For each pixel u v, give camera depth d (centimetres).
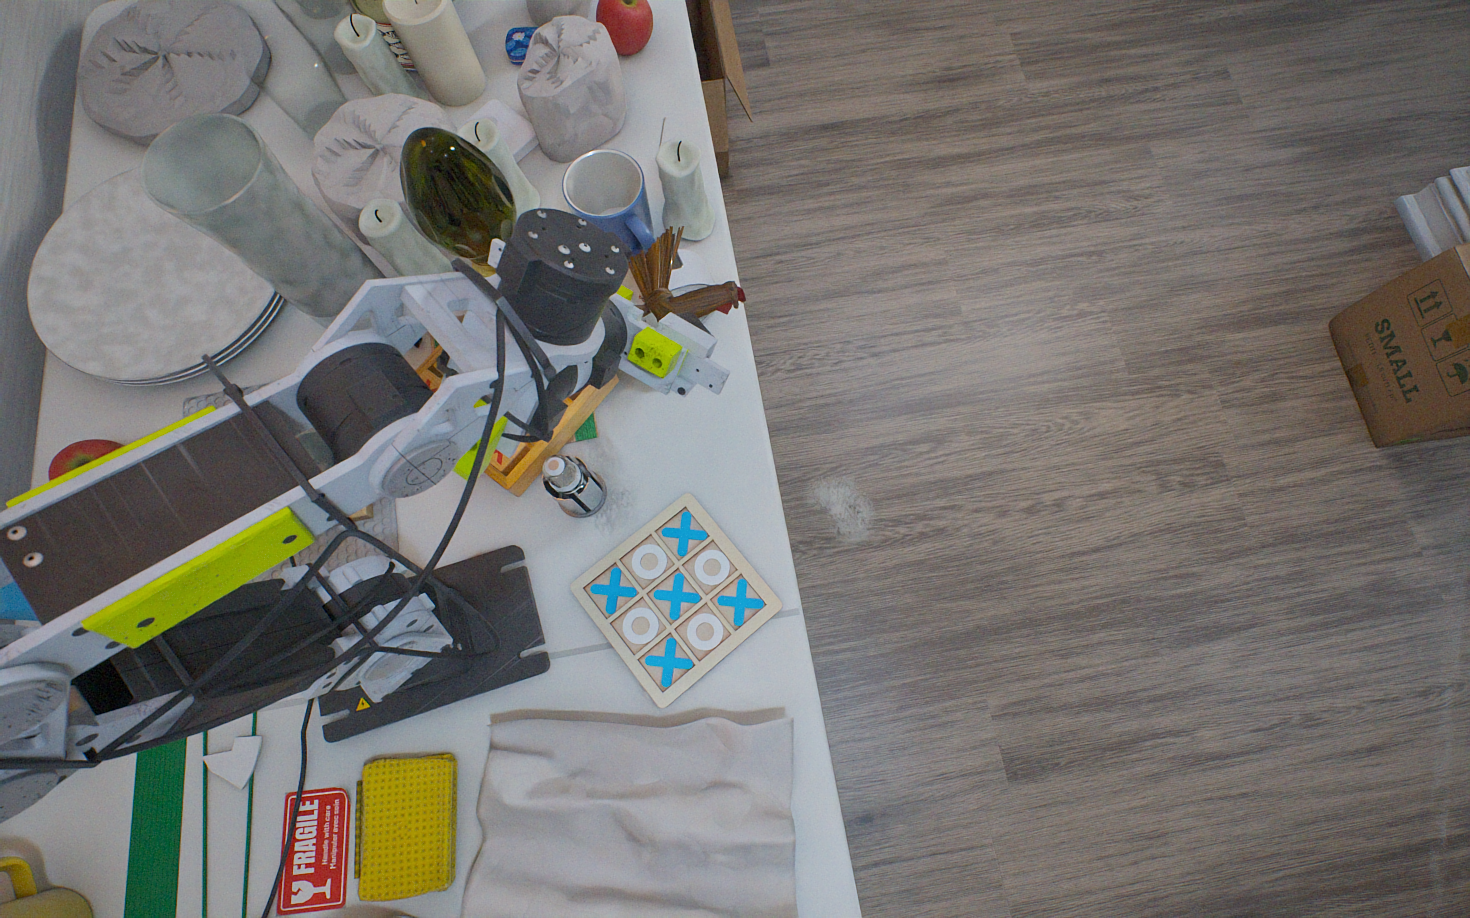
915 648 140.6
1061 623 142.1
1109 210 169.4
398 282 36.4
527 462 70.5
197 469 32.9
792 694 68.0
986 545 146.5
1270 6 187.3
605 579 70.7
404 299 37.0
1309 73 181.1
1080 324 160.9
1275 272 164.8
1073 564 145.5
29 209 82.6
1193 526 147.8
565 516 72.8
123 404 76.1
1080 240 167.1
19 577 29.4
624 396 76.5
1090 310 161.9
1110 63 181.8
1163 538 147.0
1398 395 145.6
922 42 183.6
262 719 67.2
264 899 62.9
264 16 91.2
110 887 63.2
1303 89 179.7
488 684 67.1
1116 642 141.1
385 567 55.4
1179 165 173.1
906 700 137.9
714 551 71.2
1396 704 137.9
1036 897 128.4
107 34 86.5
